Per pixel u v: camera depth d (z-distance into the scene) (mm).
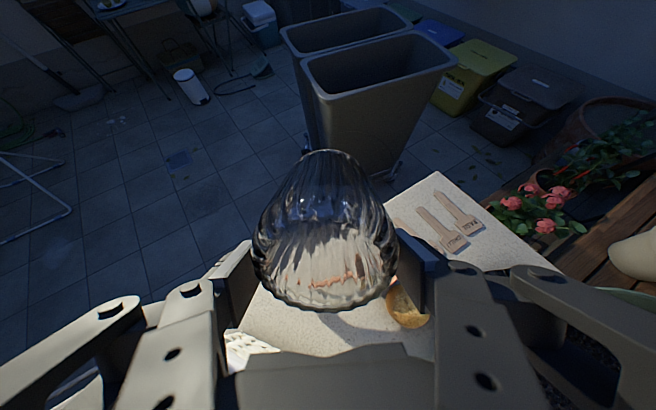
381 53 854
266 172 1606
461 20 1702
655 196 603
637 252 475
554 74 1314
